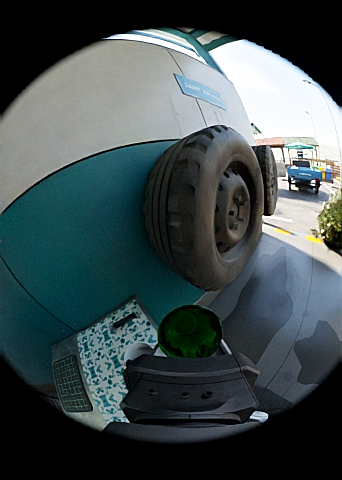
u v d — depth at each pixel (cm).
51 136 14.2
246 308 72.1
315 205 140.1
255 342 47.4
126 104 22.8
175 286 56.9
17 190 12.6
